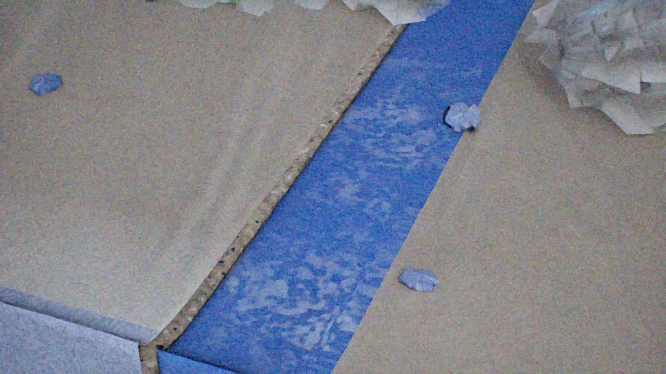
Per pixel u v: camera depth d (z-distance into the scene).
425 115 0.415
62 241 0.353
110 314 0.323
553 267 0.342
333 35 0.468
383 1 0.494
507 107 0.420
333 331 0.319
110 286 0.334
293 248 0.350
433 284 0.335
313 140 0.402
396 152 0.394
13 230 0.358
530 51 0.456
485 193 0.374
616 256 0.346
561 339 0.316
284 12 0.486
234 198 0.373
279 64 0.448
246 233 0.358
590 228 0.357
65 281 0.336
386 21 0.479
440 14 0.482
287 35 0.468
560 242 0.352
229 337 0.315
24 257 0.347
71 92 0.430
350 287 0.335
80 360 0.319
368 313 0.325
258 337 0.316
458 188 0.377
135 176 0.384
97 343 0.311
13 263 0.344
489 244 0.351
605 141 0.400
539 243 0.351
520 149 0.395
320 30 0.472
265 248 0.350
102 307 0.326
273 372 0.303
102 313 0.323
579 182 0.380
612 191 0.375
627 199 0.371
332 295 0.332
